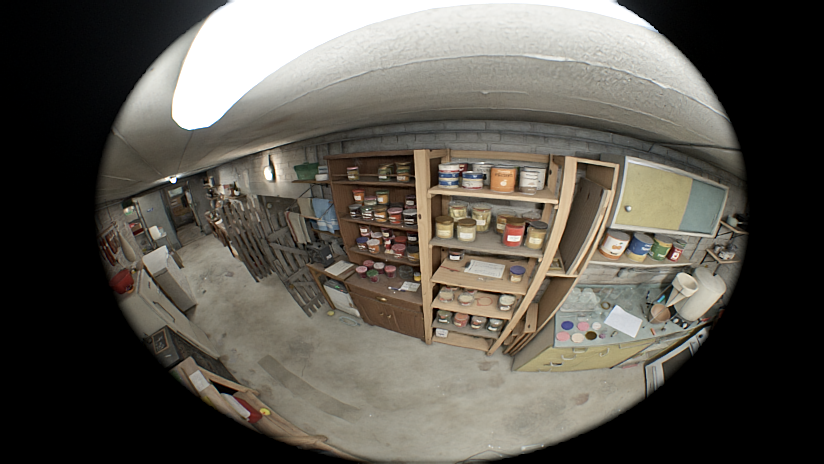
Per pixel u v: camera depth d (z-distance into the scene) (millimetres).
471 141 1051
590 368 689
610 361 591
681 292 354
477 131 991
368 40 151
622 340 498
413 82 356
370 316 1573
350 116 743
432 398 819
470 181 830
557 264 850
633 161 499
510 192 785
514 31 114
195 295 1493
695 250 523
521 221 830
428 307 1188
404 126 1149
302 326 1590
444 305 1172
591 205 689
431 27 126
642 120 308
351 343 1458
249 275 2361
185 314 1023
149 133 126
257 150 1634
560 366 778
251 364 828
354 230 1468
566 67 181
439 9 85
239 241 2015
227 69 53
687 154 434
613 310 768
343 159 1253
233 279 2166
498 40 145
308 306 1721
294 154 1618
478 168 913
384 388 926
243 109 309
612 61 104
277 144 1475
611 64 113
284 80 227
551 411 414
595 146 779
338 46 154
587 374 693
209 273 2140
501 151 1010
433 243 958
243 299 1793
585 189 782
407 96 483
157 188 2014
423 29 131
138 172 314
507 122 928
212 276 2086
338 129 1158
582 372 745
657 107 171
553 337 750
